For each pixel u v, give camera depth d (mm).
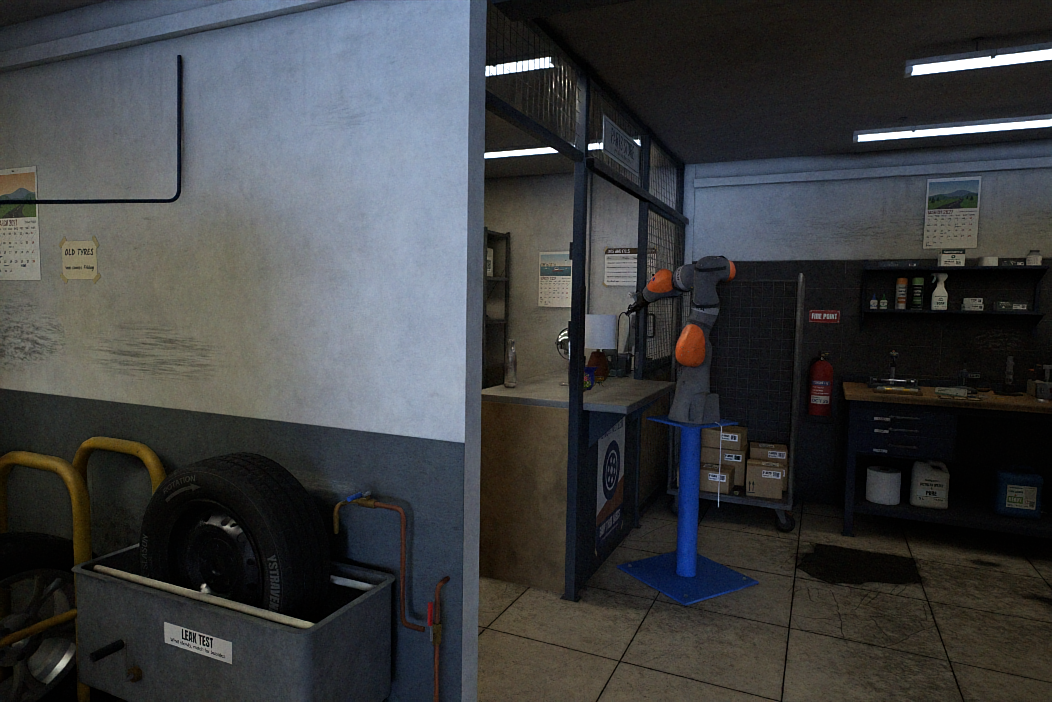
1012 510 3897
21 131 2705
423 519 2005
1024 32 2577
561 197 5469
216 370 2334
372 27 1978
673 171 4773
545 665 2574
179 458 2434
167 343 2428
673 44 2738
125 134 2453
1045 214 4164
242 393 2289
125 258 2494
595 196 5348
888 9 2393
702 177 5003
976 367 4353
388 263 2006
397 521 2046
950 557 3793
